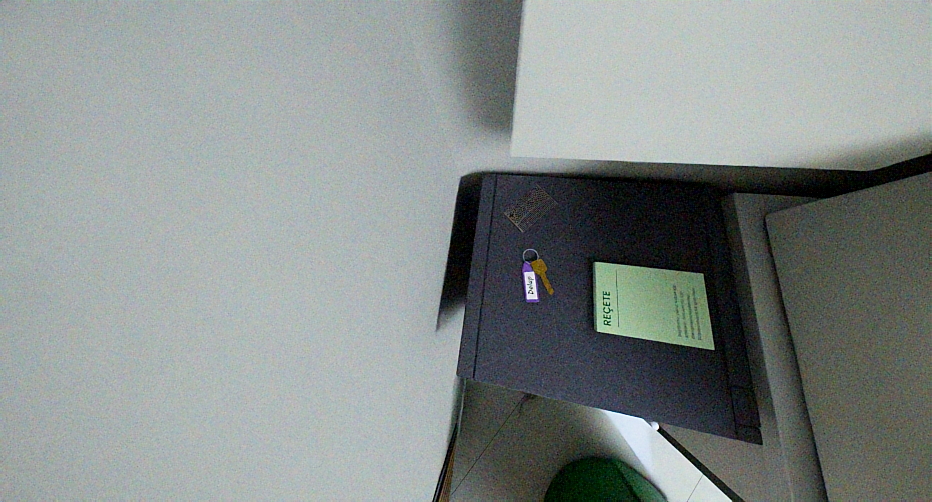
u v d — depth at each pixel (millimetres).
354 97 157
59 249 57
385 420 256
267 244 108
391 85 201
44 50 53
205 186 84
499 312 368
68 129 57
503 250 396
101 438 67
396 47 203
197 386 87
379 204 201
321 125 132
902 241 232
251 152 98
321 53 127
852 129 161
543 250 386
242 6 90
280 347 120
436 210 368
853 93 137
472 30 210
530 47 137
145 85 68
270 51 101
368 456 226
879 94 135
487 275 388
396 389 278
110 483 69
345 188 157
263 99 100
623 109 172
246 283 101
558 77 153
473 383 996
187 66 76
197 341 86
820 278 288
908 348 222
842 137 168
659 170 385
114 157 64
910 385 219
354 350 185
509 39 213
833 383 268
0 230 51
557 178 419
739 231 369
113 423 68
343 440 182
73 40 57
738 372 302
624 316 330
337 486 181
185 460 86
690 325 315
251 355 106
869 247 252
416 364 344
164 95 72
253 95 96
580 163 398
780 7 104
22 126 52
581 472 802
